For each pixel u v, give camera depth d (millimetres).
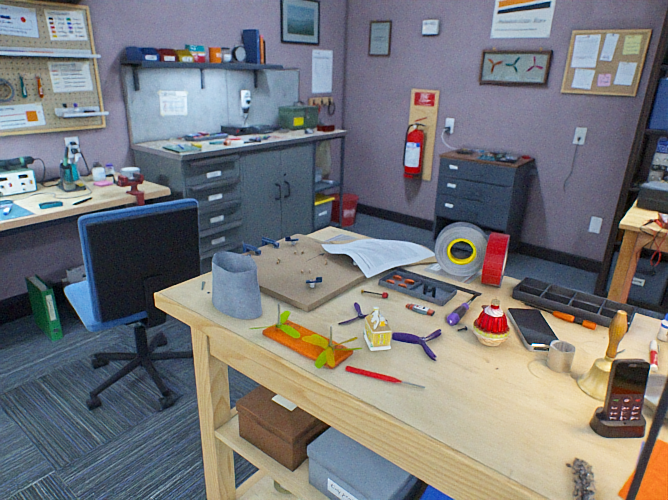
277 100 3808
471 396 826
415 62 3941
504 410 795
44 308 2388
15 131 2405
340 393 825
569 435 744
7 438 1825
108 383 2019
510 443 725
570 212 3501
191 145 2907
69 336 2501
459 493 790
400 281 1254
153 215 1702
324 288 1166
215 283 1052
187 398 2070
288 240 1430
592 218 3414
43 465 1710
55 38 2447
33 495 1592
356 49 4258
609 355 825
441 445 717
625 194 2876
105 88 2730
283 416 1161
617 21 3017
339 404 832
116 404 2021
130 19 2746
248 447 1208
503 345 981
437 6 3703
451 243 1274
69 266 2819
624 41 3014
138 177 2380
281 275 1229
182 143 2985
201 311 1078
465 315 1096
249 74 3520
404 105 4110
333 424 949
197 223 1831
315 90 4146
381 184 4483
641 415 755
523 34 3374
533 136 3519
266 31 3558
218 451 1296
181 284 1205
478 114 3730
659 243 2191
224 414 1277
